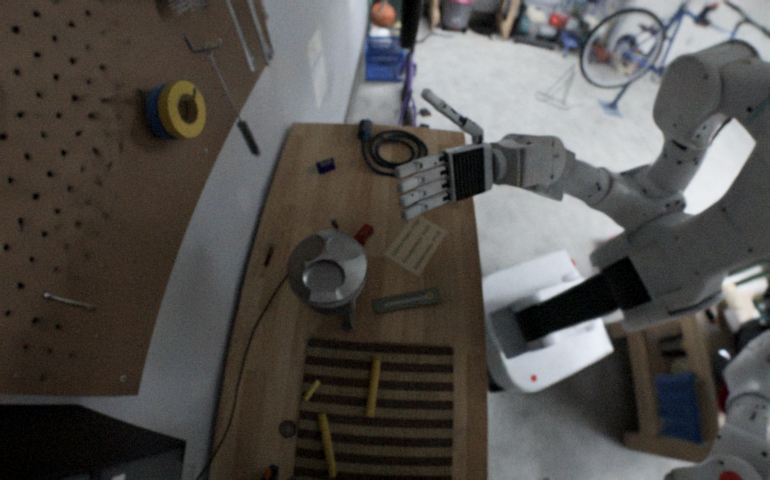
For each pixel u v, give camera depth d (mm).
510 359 1001
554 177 424
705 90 275
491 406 1237
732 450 224
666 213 455
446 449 467
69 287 205
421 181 385
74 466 108
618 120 2291
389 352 550
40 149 166
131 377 279
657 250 476
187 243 432
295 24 784
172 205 359
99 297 241
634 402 1213
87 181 220
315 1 932
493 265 1572
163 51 291
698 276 372
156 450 176
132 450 159
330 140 808
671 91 334
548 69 2604
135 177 286
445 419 493
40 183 171
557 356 994
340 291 306
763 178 238
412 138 808
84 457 122
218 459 441
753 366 312
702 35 2413
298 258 325
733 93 246
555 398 1246
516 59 2643
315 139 809
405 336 569
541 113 2226
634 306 531
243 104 526
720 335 802
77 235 213
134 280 299
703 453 701
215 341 522
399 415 496
